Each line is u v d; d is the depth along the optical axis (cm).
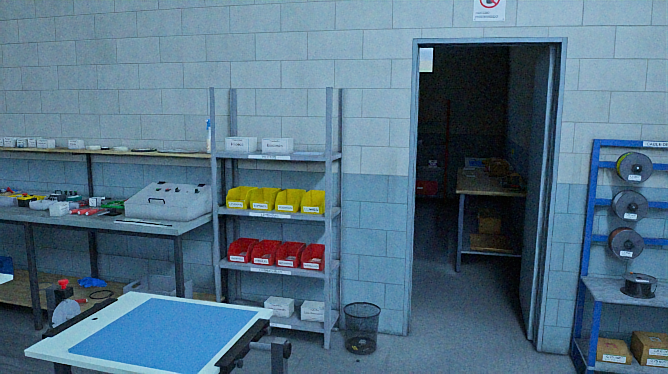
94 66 390.2
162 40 371.6
